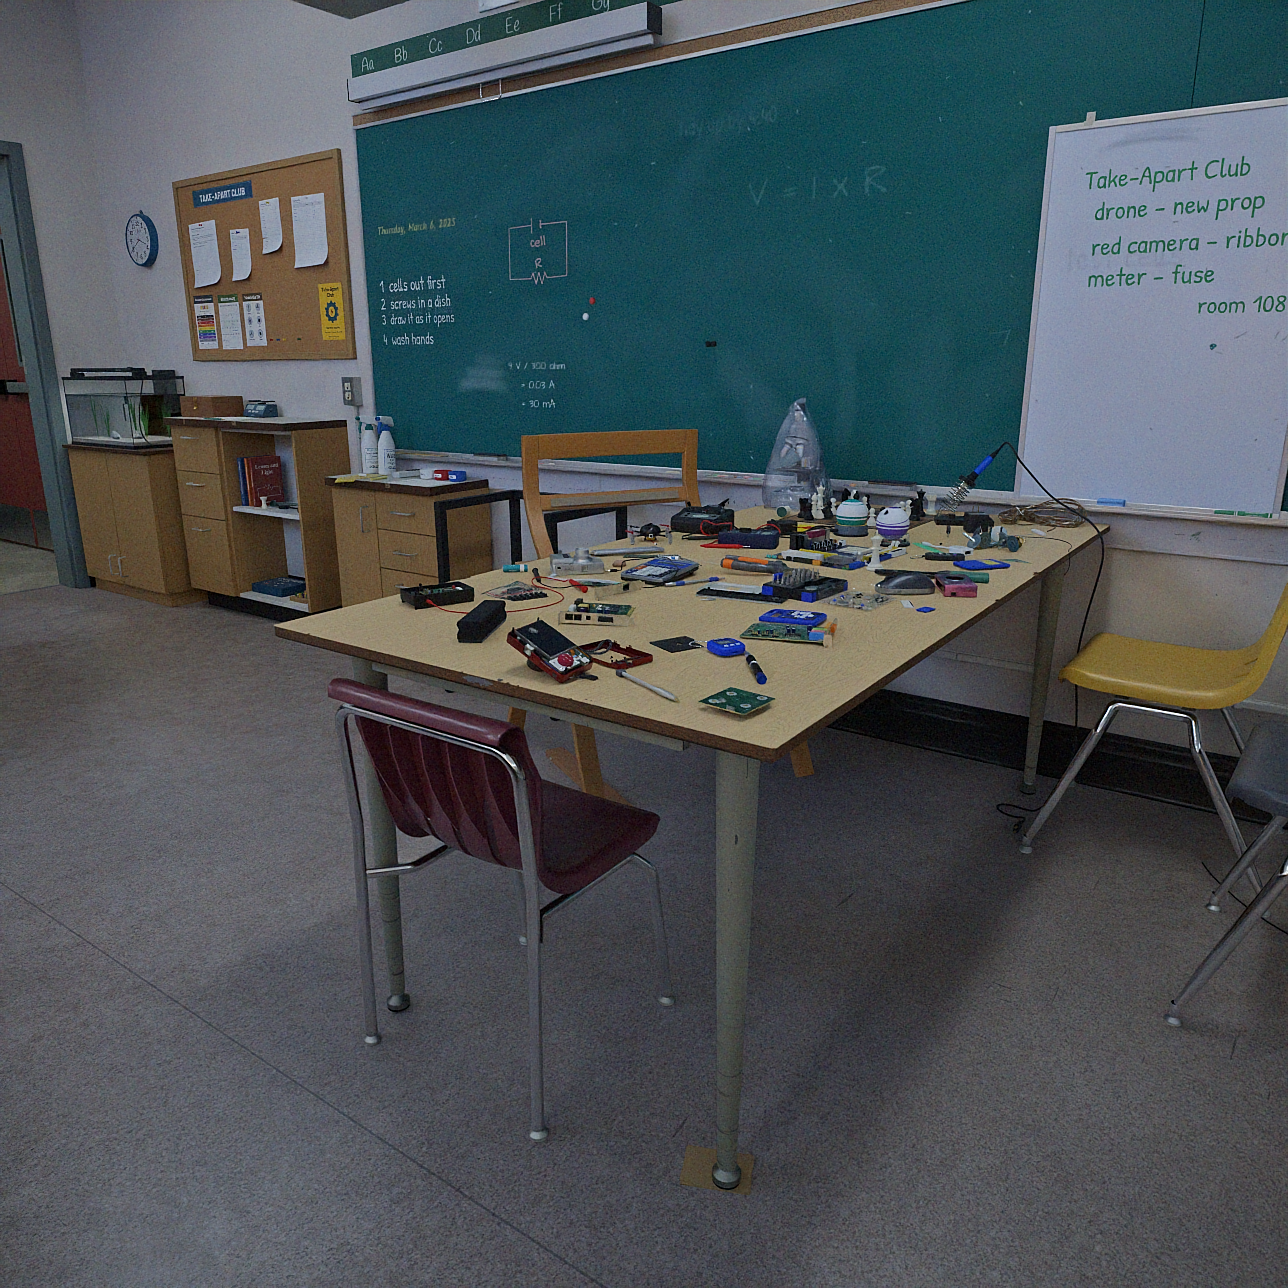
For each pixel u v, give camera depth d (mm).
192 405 4423
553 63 3094
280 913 2082
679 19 2888
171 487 4598
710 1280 1243
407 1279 1245
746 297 2955
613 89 3056
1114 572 2539
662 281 3111
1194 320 2285
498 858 1567
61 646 4064
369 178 3758
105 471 4728
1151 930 2003
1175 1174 1399
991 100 2442
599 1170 1415
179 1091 1571
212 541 4474
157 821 2503
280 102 3970
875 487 2795
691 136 2939
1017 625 2717
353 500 3819
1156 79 2232
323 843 2386
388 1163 1428
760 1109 1530
